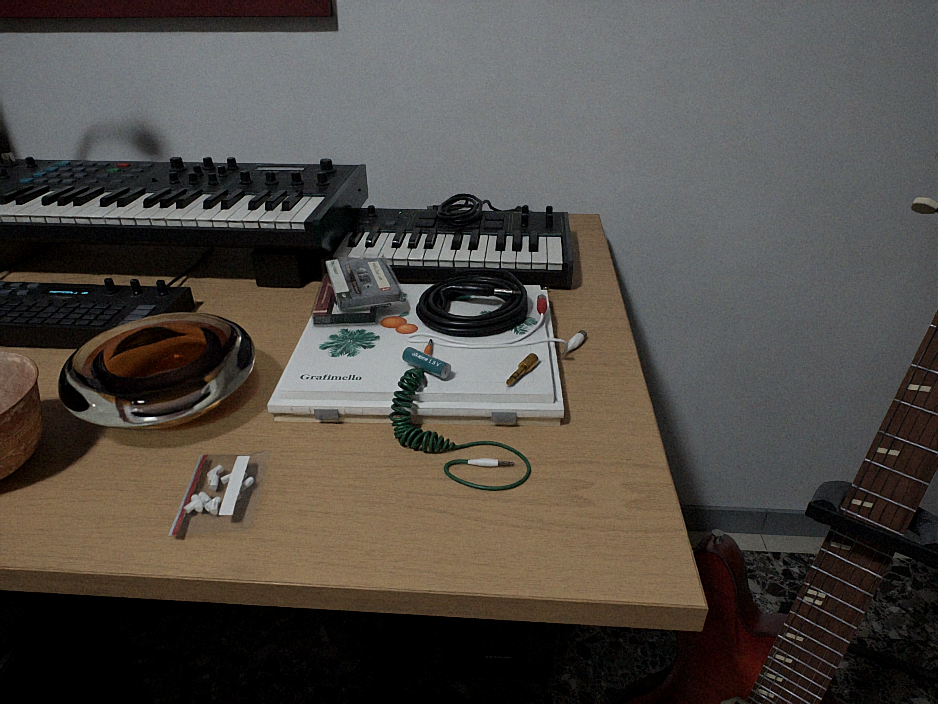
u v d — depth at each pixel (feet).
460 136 3.507
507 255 2.750
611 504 1.694
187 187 2.929
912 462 1.755
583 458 1.846
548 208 3.053
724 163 3.477
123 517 1.675
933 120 3.289
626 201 3.624
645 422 1.981
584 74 3.299
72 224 2.660
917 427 1.727
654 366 4.172
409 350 2.034
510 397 1.942
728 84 3.273
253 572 1.523
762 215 3.608
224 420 2.013
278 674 3.934
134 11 3.237
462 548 1.577
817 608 2.011
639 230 3.706
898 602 4.312
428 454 1.868
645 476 1.781
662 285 3.873
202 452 1.887
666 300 3.923
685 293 3.889
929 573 4.506
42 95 3.561
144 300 2.501
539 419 1.960
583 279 2.826
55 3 3.245
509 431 1.952
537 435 1.935
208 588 1.522
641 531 1.616
